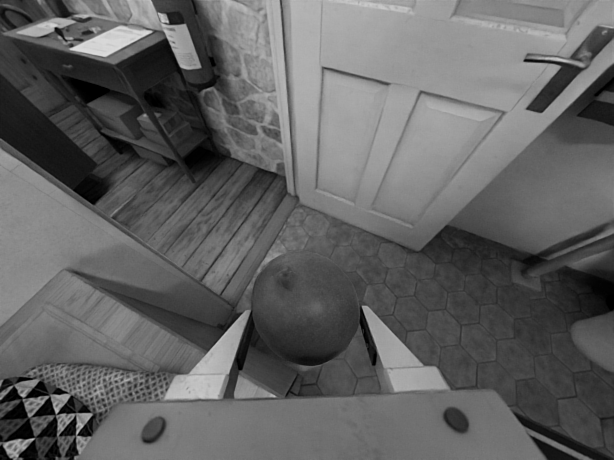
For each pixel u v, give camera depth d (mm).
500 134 665
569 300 1178
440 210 996
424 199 994
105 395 277
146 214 1452
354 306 117
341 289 114
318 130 964
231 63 1093
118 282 486
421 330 1101
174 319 554
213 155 1751
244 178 1624
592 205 904
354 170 1049
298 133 1023
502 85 579
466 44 550
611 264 1077
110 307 344
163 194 1544
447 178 870
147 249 526
